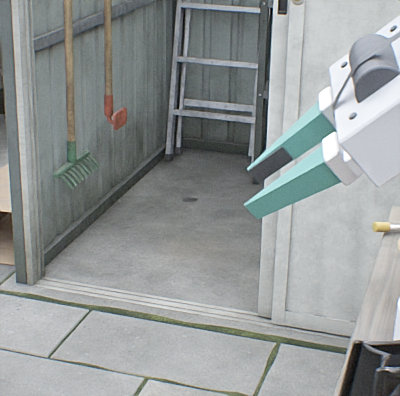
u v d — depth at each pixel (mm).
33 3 2737
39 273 2916
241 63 3849
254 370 2464
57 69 2958
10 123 2698
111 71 3196
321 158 567
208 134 4201
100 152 3412
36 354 2517
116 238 3259
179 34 3923
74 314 2732
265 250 2643
